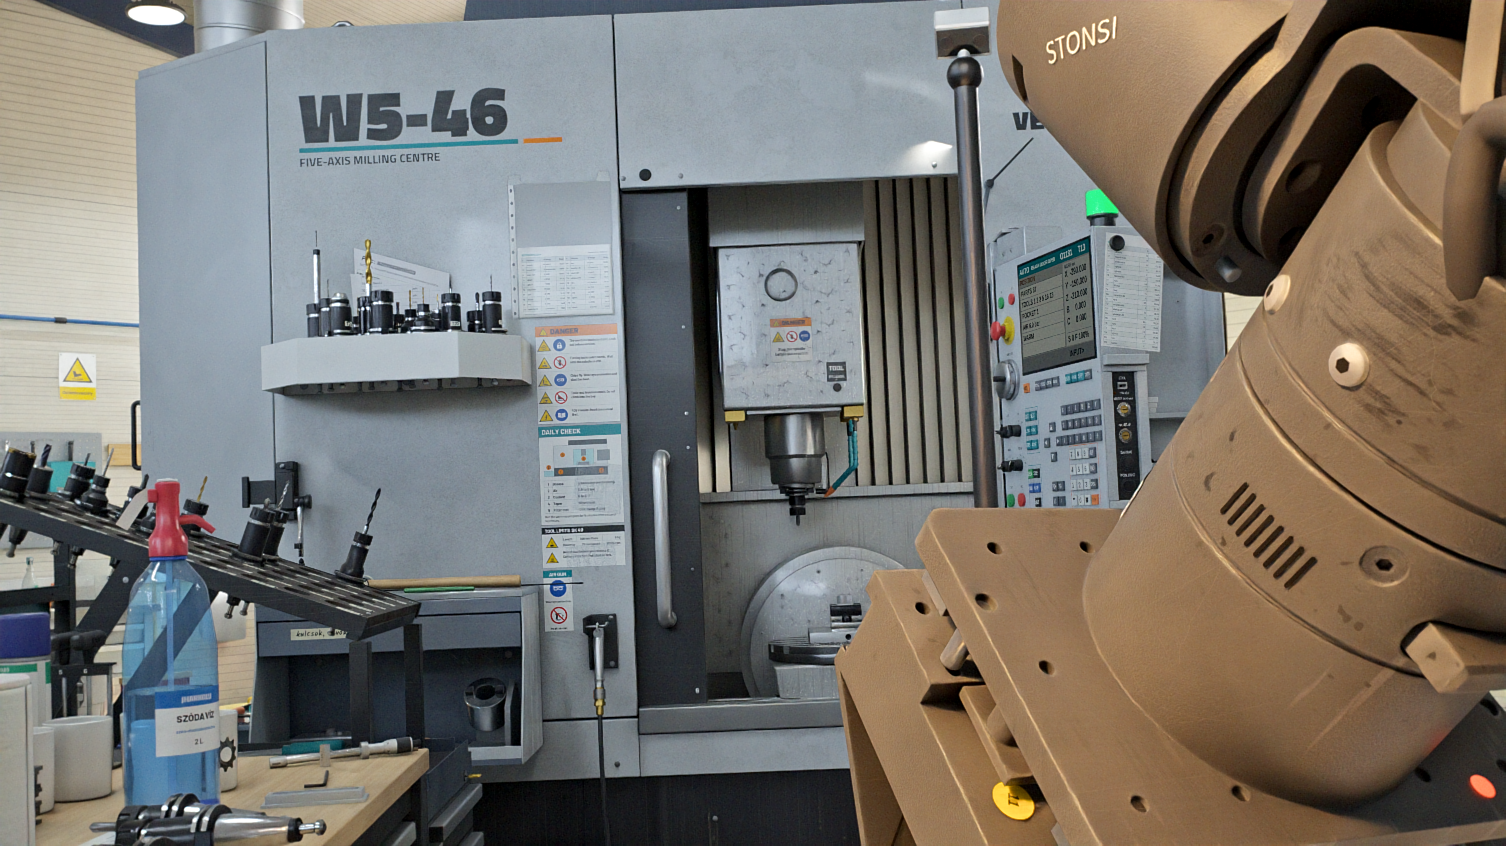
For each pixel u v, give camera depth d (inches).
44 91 322.27
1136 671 9.42
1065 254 110.84
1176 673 9.16
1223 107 8.81
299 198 131.85
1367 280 7.83
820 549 159.28
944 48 43.93
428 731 128.50
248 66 133.85
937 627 10.37
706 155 131.60
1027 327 117.55
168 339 138.65
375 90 132.33
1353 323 7.90
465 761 108.13
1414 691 8.58
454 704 128.61
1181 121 8.92
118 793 74.56
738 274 147.22
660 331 132.57
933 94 131.66
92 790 72.93
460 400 130.61
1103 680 9.53
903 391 176.87
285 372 122.41
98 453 324.49
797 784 128.88
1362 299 7.85
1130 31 9.32
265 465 131.16
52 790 70.36
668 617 127.62
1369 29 8.30
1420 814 9.51
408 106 132.20
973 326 43.33
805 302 146.97
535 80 132.19
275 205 131.84
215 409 134.88
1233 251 9.62
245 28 152.22
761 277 147.17
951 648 9.97
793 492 150.36
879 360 176.44
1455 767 9.98
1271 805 9.14
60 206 323.05
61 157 323.91
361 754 82.52
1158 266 107.91
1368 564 8.17
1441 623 8.27
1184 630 9.06
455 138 131.98
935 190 177.24
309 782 75.52
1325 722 8.78
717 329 163.00
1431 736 9.02
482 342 122.67
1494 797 9.87
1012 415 120.89
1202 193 9.09
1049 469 114.53
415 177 131.82
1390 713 8.70
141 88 141.82
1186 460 9.15
